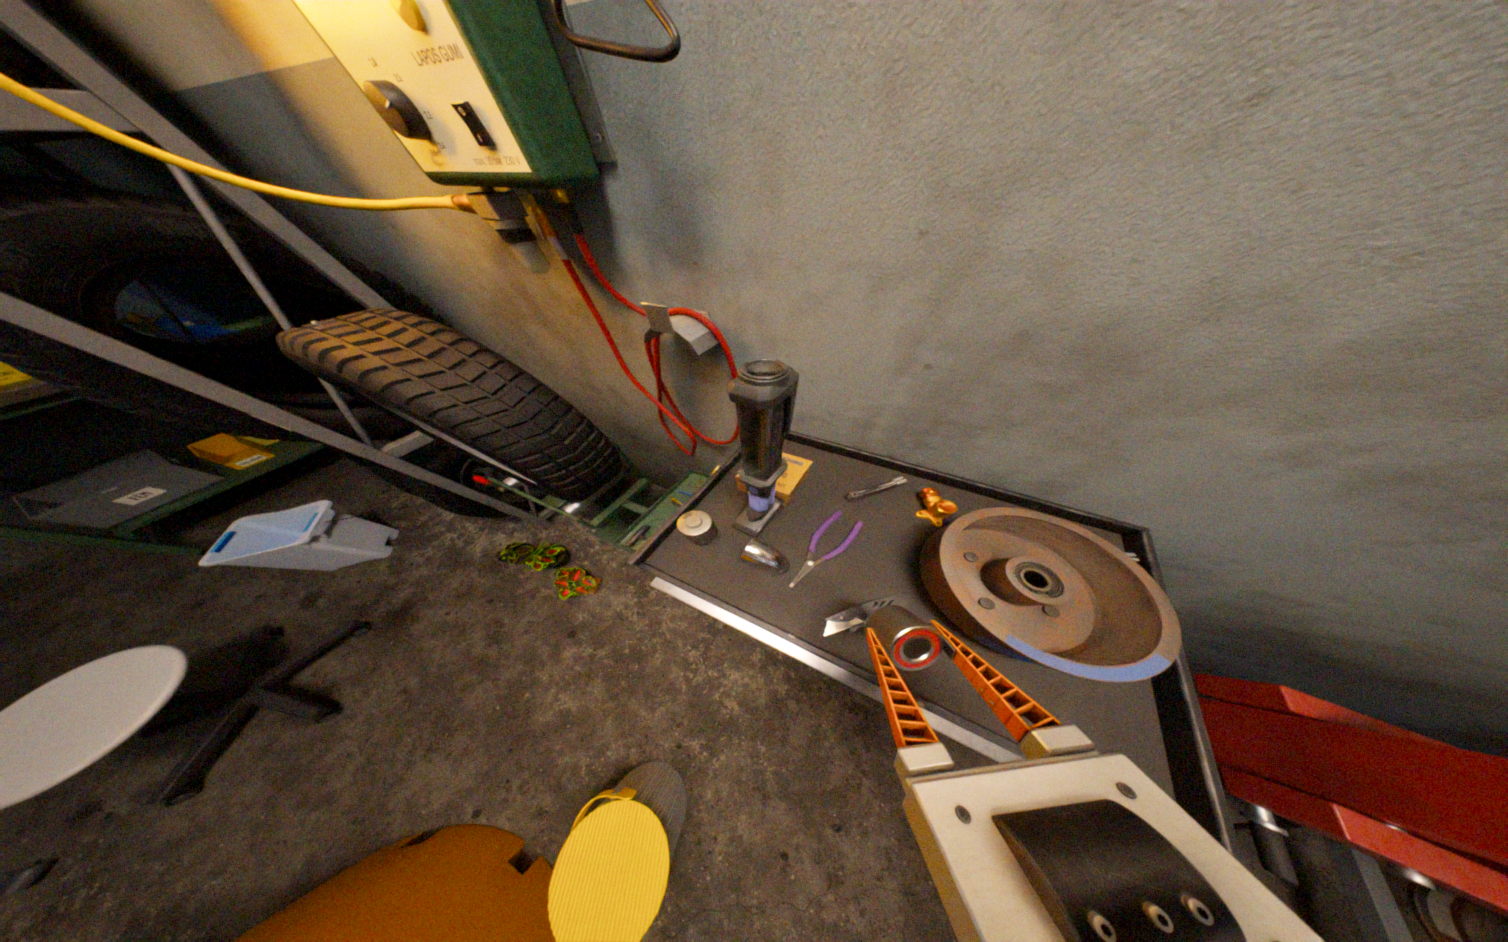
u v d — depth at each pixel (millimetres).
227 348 1058
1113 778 140
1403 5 136
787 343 444
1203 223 208
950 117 213
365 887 636
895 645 228
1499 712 499
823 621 379
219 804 856
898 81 209
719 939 698
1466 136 153
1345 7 141
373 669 1075
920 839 146
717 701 998
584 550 1381
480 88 251
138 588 1291
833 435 593
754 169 283
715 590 407
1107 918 99
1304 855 767
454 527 1477
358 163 485
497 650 1111
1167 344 270
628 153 315
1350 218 185
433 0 214
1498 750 591
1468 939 654
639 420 940
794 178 277
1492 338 200
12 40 371
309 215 688
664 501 930
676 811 760
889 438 533
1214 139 181
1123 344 283
